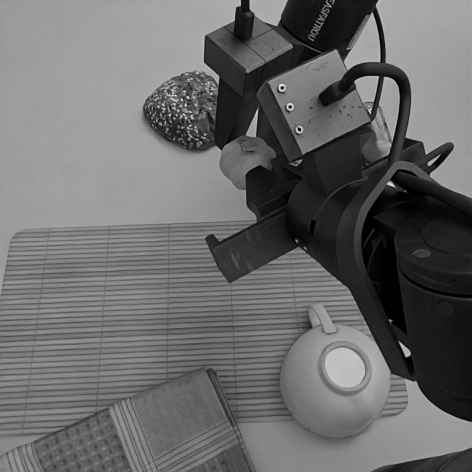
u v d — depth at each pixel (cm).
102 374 50.6
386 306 23.8
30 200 60.1
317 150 25.4
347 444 48.3
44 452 45.6
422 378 21.2
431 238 19.3
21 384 50.0
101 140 64.2
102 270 55.7
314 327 49.8
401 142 24.4
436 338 19.0
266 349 52.0
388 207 23.5
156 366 51.0
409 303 19.7
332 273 26.9
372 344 47.1
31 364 50.9
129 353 51.6
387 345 23.6
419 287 18.6
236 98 43.4
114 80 68.8
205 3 76.1
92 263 56.0
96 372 50.6
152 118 63.2
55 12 74.7
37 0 75.9
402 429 49.0
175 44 72.1
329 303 54.3
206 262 56.3
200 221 59.1
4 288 54.6
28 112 66.1
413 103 67.7
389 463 47.6
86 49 71.4
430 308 18.5
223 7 75.8
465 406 19.7
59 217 59.1
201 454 45.9
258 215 32.1
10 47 71.4
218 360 51.4
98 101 67.1
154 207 59.9
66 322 52.9
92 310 53.6
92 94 67.7
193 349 51.8
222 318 53.4
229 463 45.4
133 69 69.8
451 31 74.1
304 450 48.0
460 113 67.1
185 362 51.2
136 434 47.0
